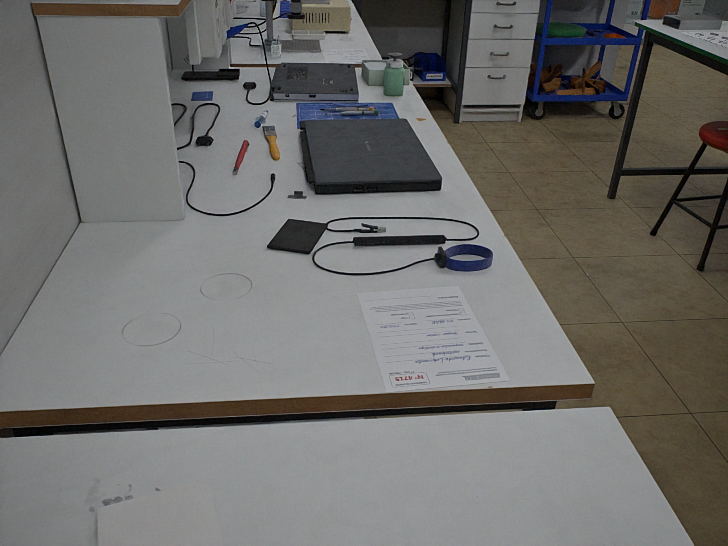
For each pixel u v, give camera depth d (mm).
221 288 917
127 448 657
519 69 3921
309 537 573
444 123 4055
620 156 3016
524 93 4001
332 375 762
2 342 788
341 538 573
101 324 836
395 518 593
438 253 983
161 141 1021
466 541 574
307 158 1302
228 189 1208
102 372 756
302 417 772
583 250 2681
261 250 1013
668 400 1906
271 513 594
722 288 2453
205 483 615
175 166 1044
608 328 2210
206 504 594
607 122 4158
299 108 1640
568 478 638
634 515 602
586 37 4087
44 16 913
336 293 913
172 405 717
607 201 3108
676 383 1973
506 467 648
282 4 2992
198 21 1189
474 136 3861
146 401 716
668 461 1702
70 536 568
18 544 560
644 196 3170
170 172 1049
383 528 583
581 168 3465
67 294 893
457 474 639
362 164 1263
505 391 755
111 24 927
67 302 877
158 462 642
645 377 1993
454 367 779
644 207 3060
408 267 980
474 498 614
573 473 644
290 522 586
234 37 2352
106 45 940
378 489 621
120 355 783
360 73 1962
